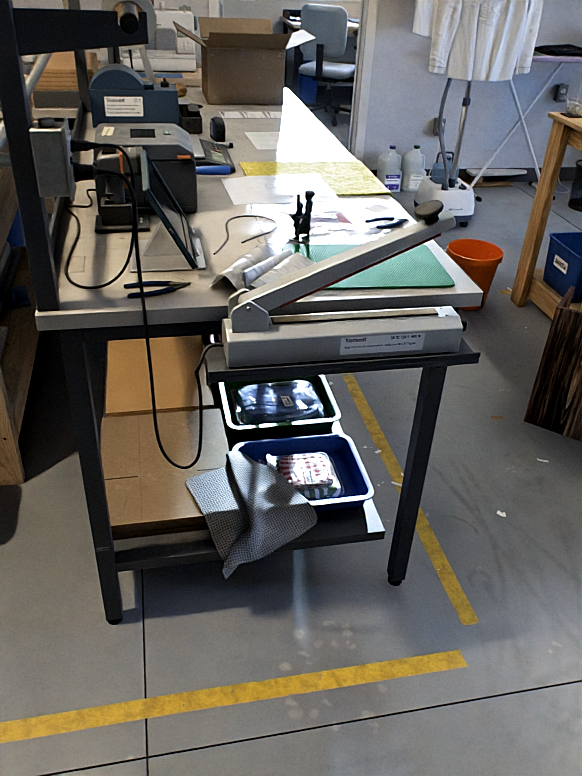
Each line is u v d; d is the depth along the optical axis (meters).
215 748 1.486
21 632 1.703
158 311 1.245
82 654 1.660
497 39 3.601
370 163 4.777
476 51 3.610
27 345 2.380
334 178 1.930
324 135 2.343
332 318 1.245
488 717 1.574
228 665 1.654
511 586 1.897
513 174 4.913
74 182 1.106
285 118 2.526
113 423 1.982
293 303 1.293
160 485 1.773
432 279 1.393
